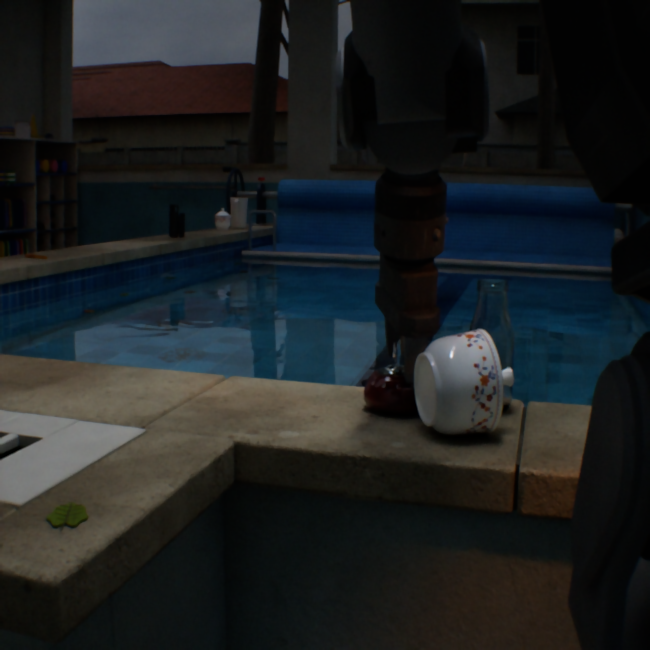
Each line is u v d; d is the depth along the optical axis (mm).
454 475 887
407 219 965
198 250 4469
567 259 4840
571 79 488
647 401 419
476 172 6809
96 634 707
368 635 965
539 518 868
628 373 435
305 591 982
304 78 7175
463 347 940
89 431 968
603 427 460
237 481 965
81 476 814
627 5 393
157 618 826
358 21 614
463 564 921
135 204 7793
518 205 5177
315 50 7117
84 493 769
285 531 980
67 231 7936
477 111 659
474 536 913
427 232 971
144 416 1035
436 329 1008
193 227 7642
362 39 620
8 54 7358
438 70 621
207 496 880
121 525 704
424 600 939
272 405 1099
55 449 898
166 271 4103
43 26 7863
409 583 942
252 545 996
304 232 5600
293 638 994
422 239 972
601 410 466
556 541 887
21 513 715
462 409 926
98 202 7909
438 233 977
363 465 916
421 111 642
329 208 5571
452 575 926
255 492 986
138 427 1002
